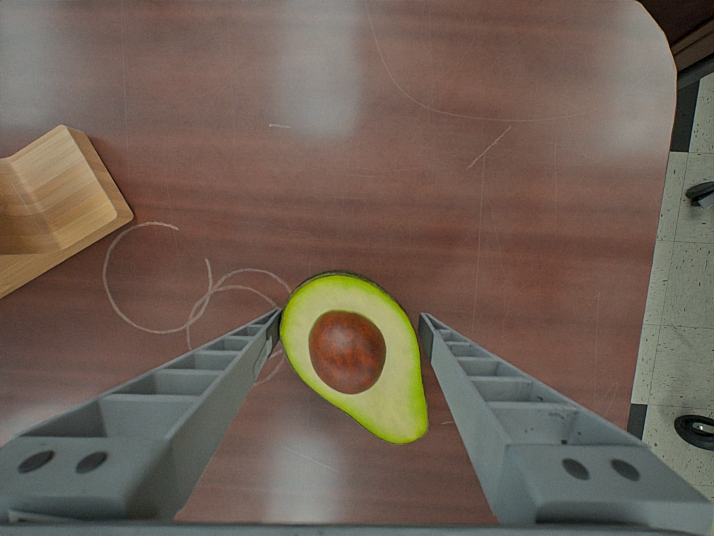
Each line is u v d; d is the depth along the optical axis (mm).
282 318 132
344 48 159
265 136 165
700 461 985
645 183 158
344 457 182
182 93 165
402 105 160
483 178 162
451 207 164
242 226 171
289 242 171
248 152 167
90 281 179
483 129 160
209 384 85
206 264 174
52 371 186
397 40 157
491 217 164
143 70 165
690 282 931
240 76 163
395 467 181
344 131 163
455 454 178
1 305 183
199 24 161
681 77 290
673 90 153
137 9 162
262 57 161
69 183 160
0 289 174
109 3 162
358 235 168
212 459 186
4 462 52
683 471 991
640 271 163
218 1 160
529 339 169
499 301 168
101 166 166
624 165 158
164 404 72
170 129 167
